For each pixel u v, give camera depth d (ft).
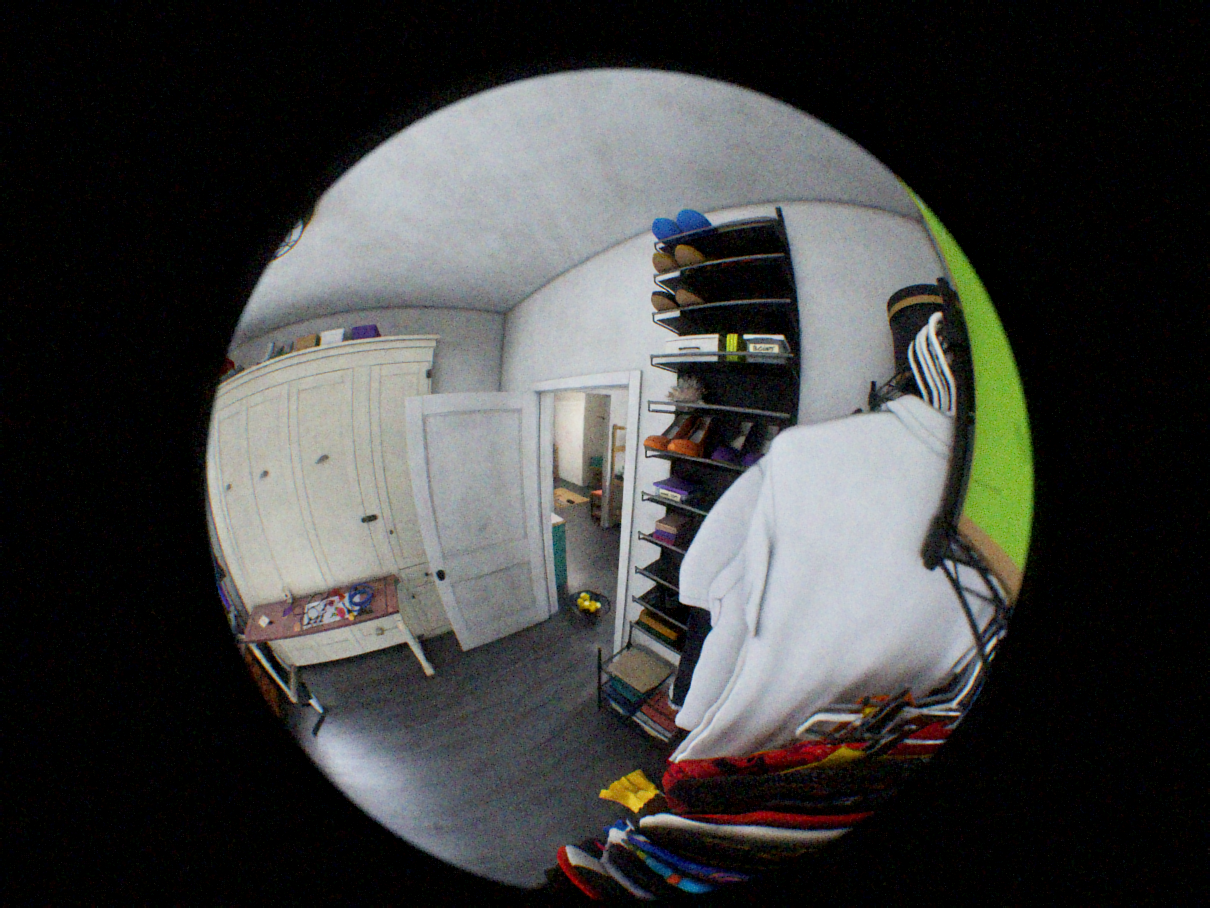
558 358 4.926
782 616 0.827
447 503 4.776
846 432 0.604
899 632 0.444
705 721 1.239
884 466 0.517
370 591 3.845
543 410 5.981
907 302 0.569
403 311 4.267
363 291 2.584
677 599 3.304
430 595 5.564
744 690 0.956
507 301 5.664
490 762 2.648
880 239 0.760
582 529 13.984
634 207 2.242
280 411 1.749
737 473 2.360
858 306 1.418
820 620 0.716
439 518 4.696
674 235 2.047
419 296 4.013
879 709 0.295
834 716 0.441
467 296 4.836
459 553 5.156
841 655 0.634
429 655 4.948
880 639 0.509
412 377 4.303
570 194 1.913
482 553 5.542
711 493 3.146
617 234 2.994
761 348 1.948
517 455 5.719
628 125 0.661
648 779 2.718
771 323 2.005
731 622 1.135
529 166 1.217
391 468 4.422
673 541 3.063
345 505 3.598
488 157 0.853
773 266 1.565
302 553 2.588
